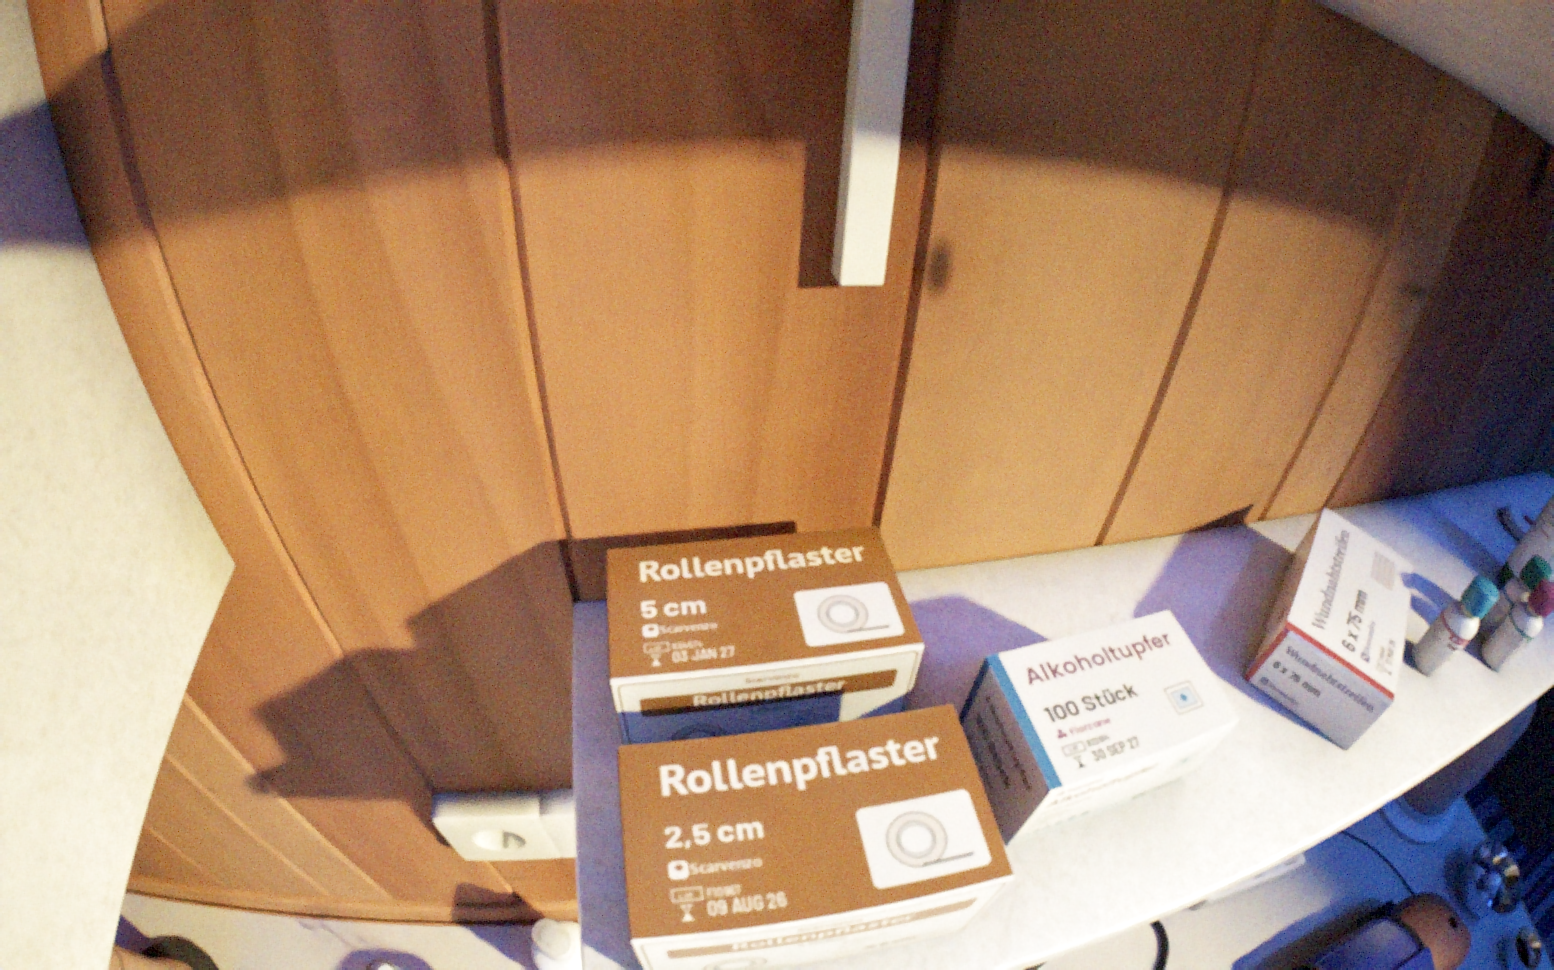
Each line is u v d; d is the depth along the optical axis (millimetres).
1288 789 255
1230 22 194
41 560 152
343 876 541
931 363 281
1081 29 196
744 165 217
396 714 376
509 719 393
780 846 191
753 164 217
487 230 215
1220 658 316
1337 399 339
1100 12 192
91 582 177
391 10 161
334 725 377
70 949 122
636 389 266
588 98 193
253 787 418
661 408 274
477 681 366
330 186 191
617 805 257
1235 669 310
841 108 209
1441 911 471
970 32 195
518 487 286
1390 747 265
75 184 158
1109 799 244
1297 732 278
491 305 233
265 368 226
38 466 153
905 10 179
